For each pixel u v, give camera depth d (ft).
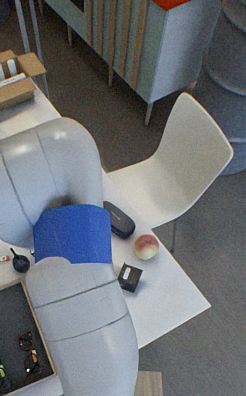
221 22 4.210
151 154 6.472
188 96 3.498
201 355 4.822
